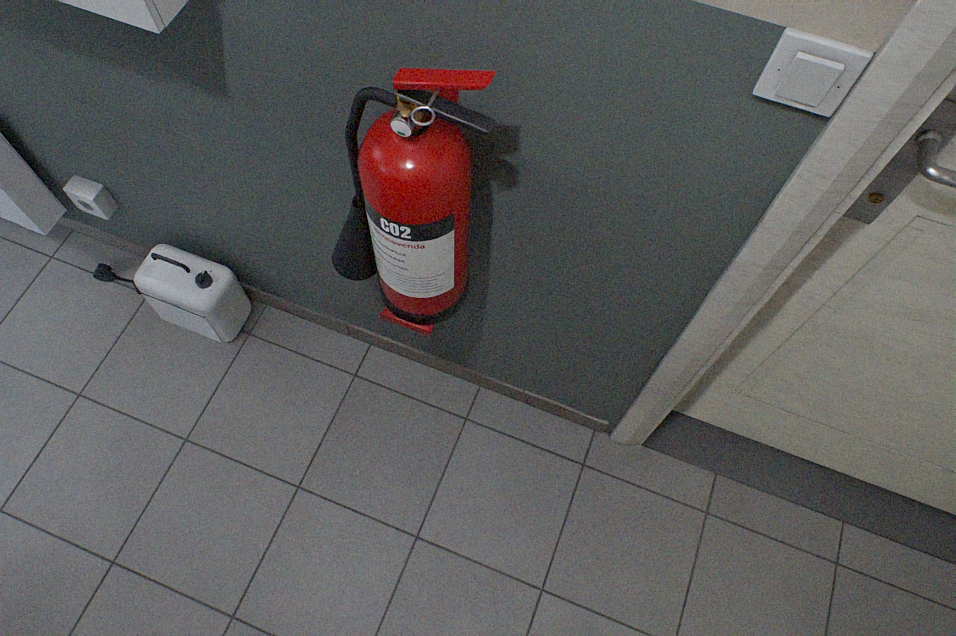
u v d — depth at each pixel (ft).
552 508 5.380
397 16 2.720
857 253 3.394
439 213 2.903
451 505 5.373
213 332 5.634
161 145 4.370
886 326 3.780
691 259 3.319
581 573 5.177
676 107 2.581
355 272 3.751
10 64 4.220
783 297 3.905
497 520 5.332
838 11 2.052
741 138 2.589
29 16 3.698
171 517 5.290
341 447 5.553
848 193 2.610
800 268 3.644
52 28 3.712
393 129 2.642
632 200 3.118
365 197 2.987
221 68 3.444
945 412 4.262
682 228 3.152
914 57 2.025
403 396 5.752
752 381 4.809
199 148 4.218
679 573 5.192
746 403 5.136
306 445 5.554
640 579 5.168
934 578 5.215
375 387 5.780
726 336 3.726
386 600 5.067
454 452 5.555
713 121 2.571
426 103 2.563
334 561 5.176
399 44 2.844
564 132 2.915
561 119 2.857
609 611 5.067
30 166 5.502
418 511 5.348
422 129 2.706
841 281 3.610
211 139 4.072
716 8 2.189
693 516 5.377
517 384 5.519
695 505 5.413
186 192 4.818
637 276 3.611
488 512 5.356
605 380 4.835
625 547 5.265
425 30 2.726
